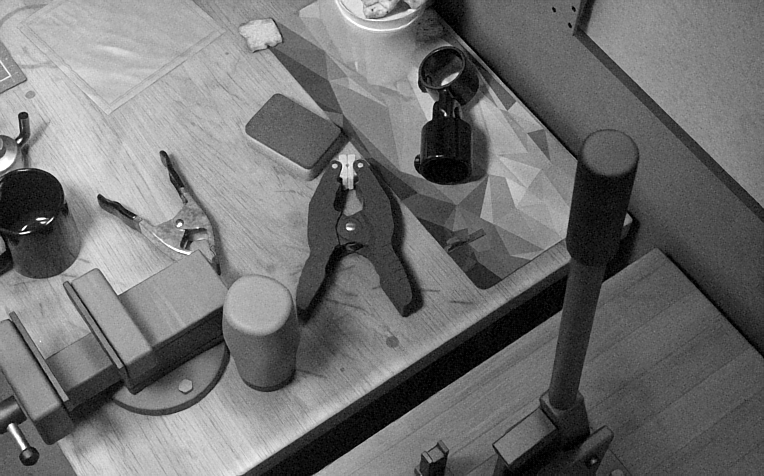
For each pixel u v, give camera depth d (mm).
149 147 1420
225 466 1226
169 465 1226
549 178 1400
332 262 1337
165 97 1456
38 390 1128
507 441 1018
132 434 1243
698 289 1332
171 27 1509
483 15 1461
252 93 1460
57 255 1306
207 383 1255
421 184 1395
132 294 1219
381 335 1300
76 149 1418
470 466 1228
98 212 1375
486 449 1237
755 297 1276
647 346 1296
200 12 1521
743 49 1090
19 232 1251
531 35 1390
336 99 1454
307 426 1248
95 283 1184
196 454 1232
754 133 1138
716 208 1253
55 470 2161
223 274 1336
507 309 1342
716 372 1282
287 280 1333
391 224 1335
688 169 1260
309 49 1492
